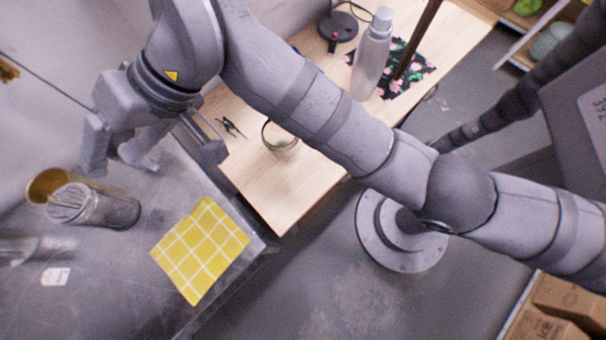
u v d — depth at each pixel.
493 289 1.264
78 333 0.437
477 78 1.803
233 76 0.223
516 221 0.245
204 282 0.462
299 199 0.586
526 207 0.247
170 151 0.577
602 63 0.374
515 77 1.810
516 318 1.096
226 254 0.485
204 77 0.218
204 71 0.205
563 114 0.425
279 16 0.704
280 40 0.218
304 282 1.268
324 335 1.180
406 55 0.585
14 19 0.342
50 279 0.469
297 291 1.252
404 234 1.232
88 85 0.468
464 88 1.766
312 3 0.767
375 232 1.324
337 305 1.229
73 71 0.435
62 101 0.455
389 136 0.258
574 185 0.395
